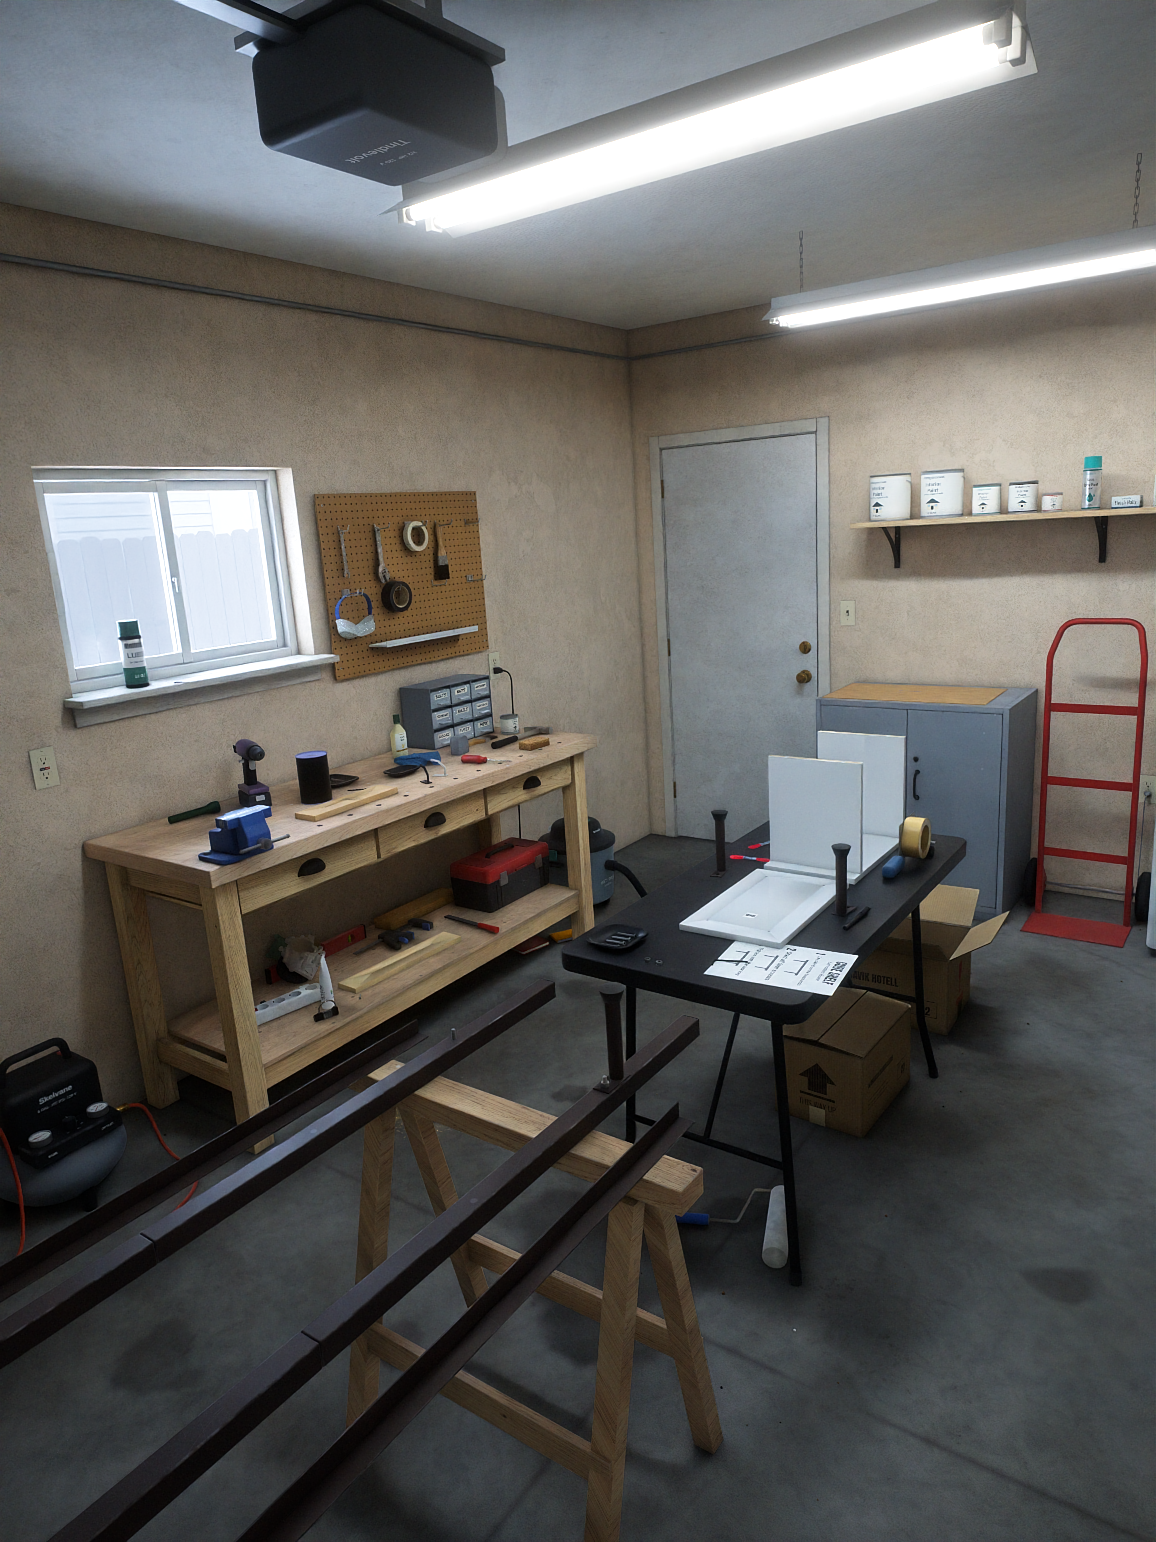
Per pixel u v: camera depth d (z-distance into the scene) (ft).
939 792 13.877
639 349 16.680
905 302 11.080
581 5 6.141
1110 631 13.651
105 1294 4.567
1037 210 11.218
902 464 14.706
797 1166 8.993
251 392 11.083
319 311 11.718
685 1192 5.096
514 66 6.898
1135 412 12.923
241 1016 9.396
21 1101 8.703
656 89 7.414
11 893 9.472
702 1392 6.071
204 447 10.681
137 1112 10.531
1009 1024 11.178
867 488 15.071
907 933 12.050
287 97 5.525
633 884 14.720
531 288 13.382
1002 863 13.605
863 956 7.640
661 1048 6.186
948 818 13.888
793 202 10.357
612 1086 5.786
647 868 16.895
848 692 14.870
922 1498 5.929
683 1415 6.576
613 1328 5.264
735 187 9.762
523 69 6.952
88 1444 6.642
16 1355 4.260
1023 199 10.766
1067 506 13.607
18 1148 8.678
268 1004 10.640
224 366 10.788
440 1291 7.783
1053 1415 6.408
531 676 15.492
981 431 14.004
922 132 8.620
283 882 9.698
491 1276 7.905
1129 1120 9.347
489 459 14.293
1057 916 13.894
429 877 14.049
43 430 9.339
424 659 13.486
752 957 7.500
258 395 11.157
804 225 11.224
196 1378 7.114
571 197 6.831
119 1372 7.208
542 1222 8.481
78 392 9.567
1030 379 13.517
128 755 10.294
